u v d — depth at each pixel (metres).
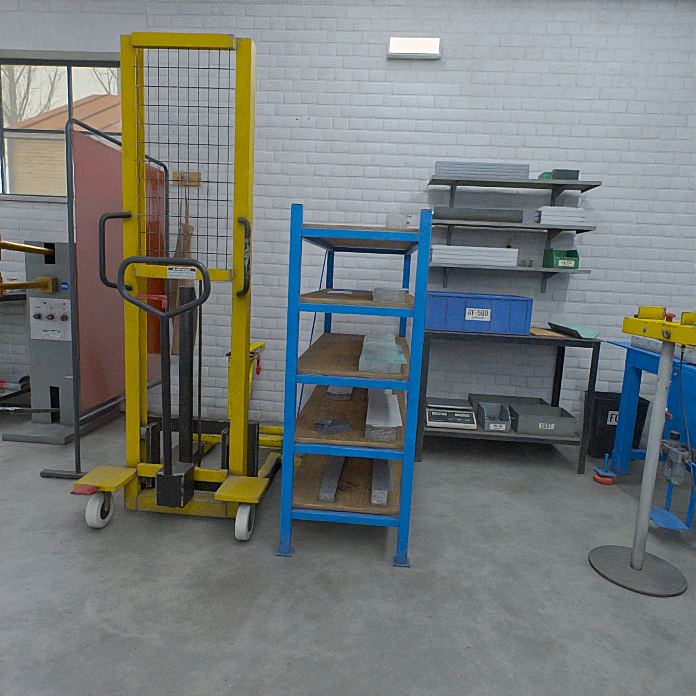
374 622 1.663
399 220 1.925
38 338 3.236
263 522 2.279
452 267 3.525
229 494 2.050
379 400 2.401
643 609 1.802
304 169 3.502
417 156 3.439
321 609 1.713
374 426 1.997
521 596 1.840
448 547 2.147
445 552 2.107
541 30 3.270
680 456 2.189
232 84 3.456
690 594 1.906
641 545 2.008
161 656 1.475
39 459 2.861
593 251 3.443
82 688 1.352
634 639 1.647
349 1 3.328
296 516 2.006
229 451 2.226
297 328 1.893
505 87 3.333
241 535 2.062
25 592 1.725
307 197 3.529
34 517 2.223
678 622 1.742
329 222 3.545
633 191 3.369
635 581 1.946
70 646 1.496
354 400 2.619
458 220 3.147
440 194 3.460
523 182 3.195
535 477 2.965
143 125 2.120
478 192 3.442
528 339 2.965
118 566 1.897
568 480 2.945
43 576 1.816
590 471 3.105
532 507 2.569
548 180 3.075
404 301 1.948
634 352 2.785
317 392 2.751
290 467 1.973
